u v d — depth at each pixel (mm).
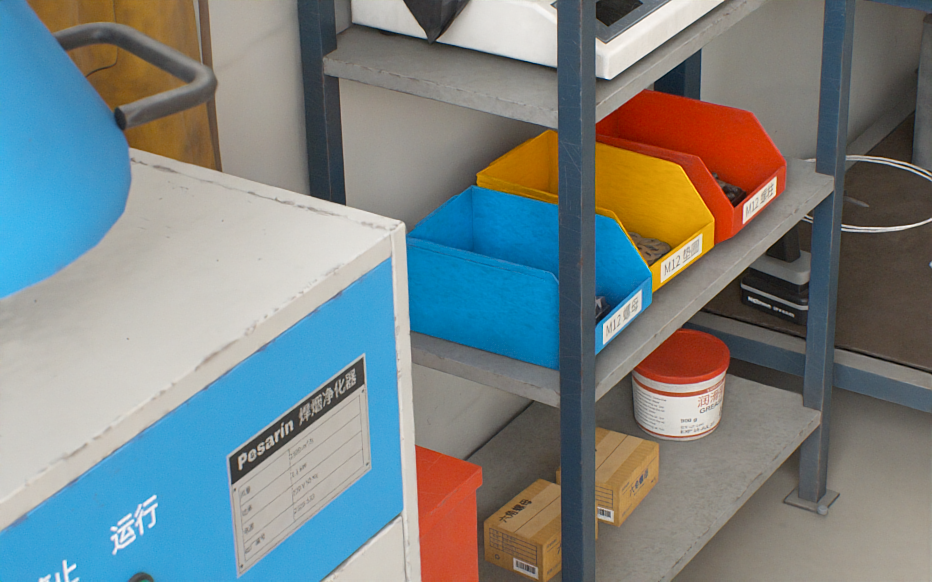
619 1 2423
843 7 2831
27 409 1409
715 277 2711
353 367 1611
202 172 1705
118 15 2176
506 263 2493
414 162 2765
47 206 1132
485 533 2808
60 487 1362
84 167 1162
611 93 2360
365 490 1668
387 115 2688
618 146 2773
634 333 2598
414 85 2416
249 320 1501
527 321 2516
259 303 1521
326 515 1630
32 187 1128
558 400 2493
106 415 1400
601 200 2793
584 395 2473
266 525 1565
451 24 2440
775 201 2886
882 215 3598
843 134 2929
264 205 1653
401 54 2470
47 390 1429
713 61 3419
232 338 1480
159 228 1625
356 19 2512
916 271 3430
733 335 3291
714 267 2734
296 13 2481
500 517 2807
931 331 3269
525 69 2423
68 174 1148
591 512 2562
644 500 2937
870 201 3643
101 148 1183
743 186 2880
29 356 1467
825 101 2903
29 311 1521
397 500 1712
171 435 1445
